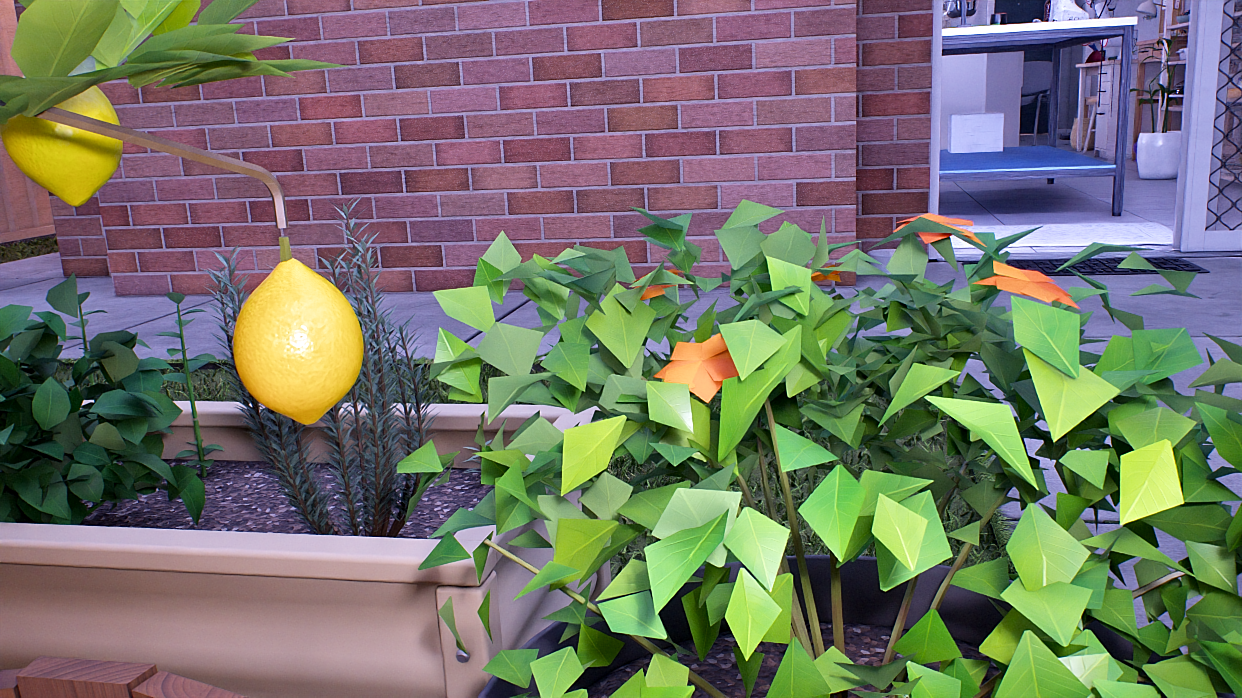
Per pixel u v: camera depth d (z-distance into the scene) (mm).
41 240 6209
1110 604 400
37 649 785
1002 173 4743
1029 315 292
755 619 245
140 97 3647
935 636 345
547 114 3373
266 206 3652
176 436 1107
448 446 1045
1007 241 436
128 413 844
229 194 3670
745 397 296
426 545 711
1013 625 335
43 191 6304
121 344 893
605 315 405
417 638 726
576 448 333
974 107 7728
